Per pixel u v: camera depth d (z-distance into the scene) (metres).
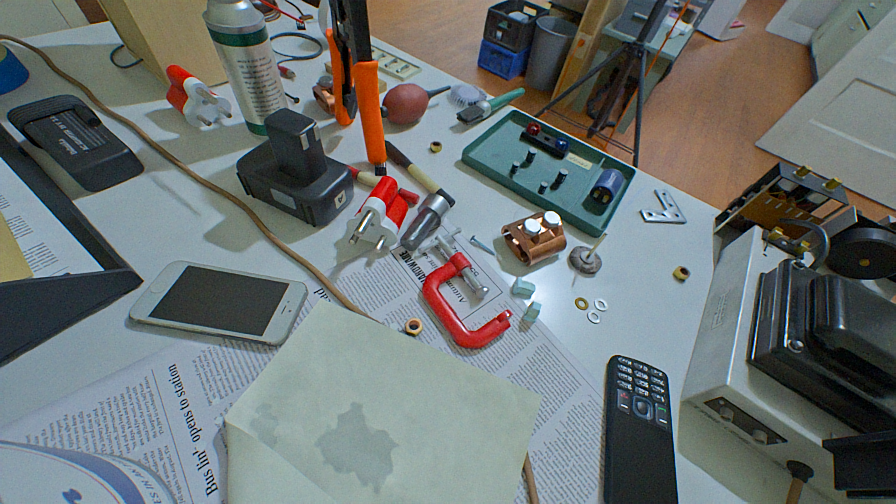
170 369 0.252
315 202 0.321
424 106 0.468
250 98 0.371
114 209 0.326
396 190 0.347
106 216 0.320
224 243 0.322
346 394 0.259
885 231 0.320
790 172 0.369
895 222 0.326
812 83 3.027
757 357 0.264
